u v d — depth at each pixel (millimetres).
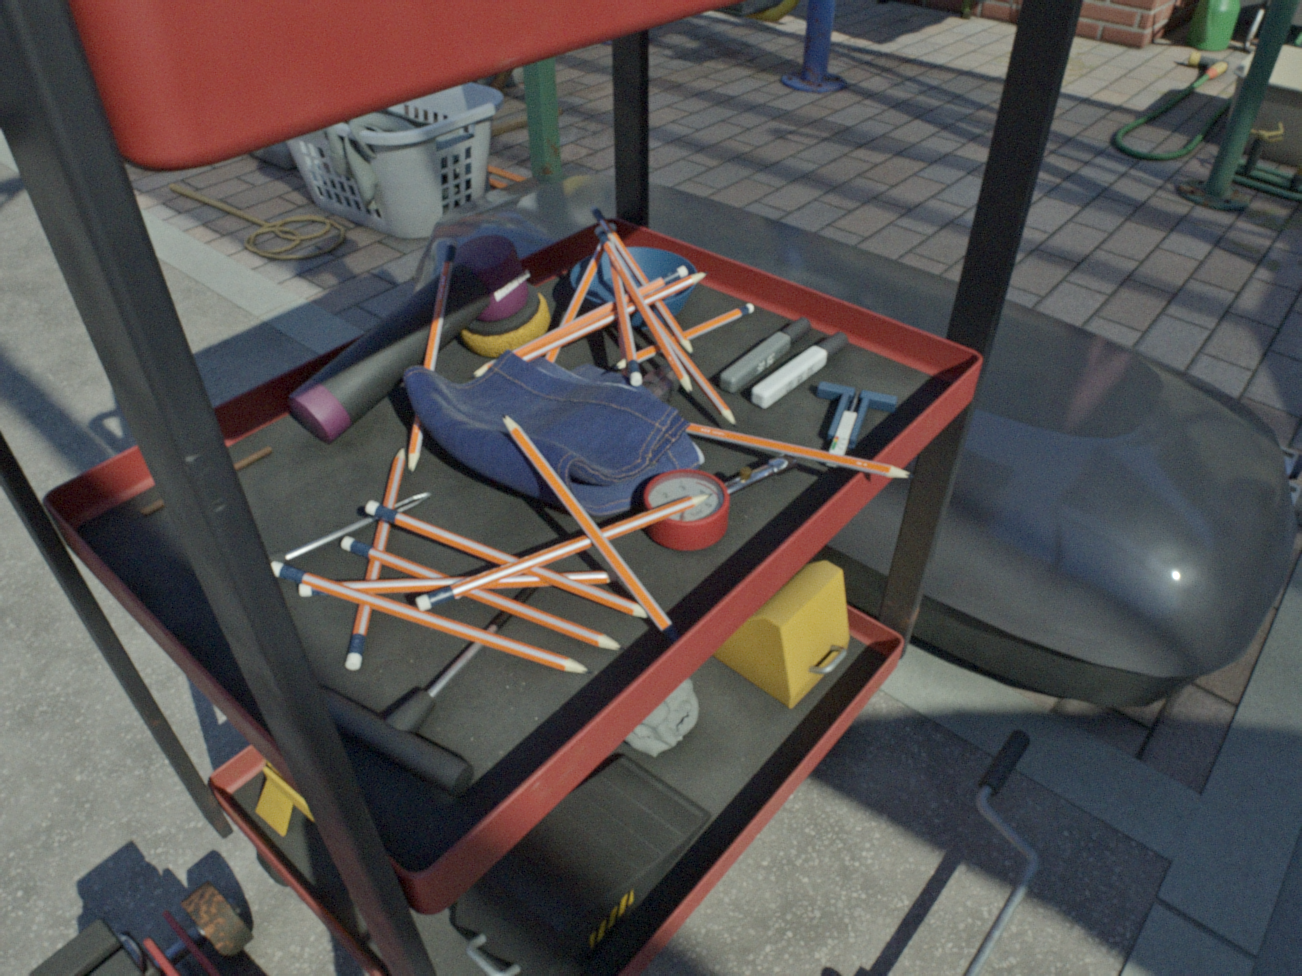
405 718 458
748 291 811
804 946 833
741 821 790
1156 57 3119
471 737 468
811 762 820
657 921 723
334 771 305
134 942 719
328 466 636
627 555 569
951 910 857
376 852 346
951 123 2534
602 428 625
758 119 2543
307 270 1855
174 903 860
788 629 831
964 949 829
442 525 590
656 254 816
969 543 927
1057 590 893
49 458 1387
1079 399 967
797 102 2660
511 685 493
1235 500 899
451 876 396
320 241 1958
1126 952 823
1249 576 880
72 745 994
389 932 386
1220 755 979
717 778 822
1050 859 895
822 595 861
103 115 167
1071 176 2246
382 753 447
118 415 1473
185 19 168
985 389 979
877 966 819
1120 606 873
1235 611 875
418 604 499
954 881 879
